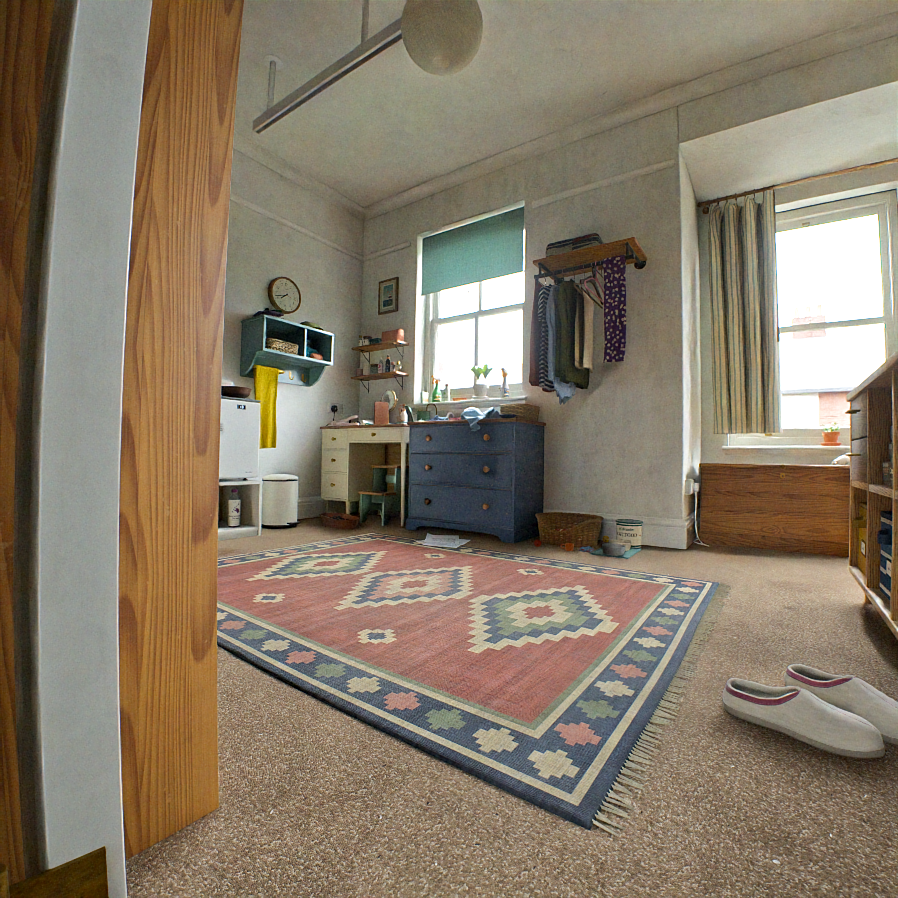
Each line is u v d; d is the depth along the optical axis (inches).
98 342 10.65
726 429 123.45
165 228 23.17
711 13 86.32
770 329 117.18
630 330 114.01
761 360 122.22
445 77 105.72
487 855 22.68
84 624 10.41
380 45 80.11
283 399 141.95
